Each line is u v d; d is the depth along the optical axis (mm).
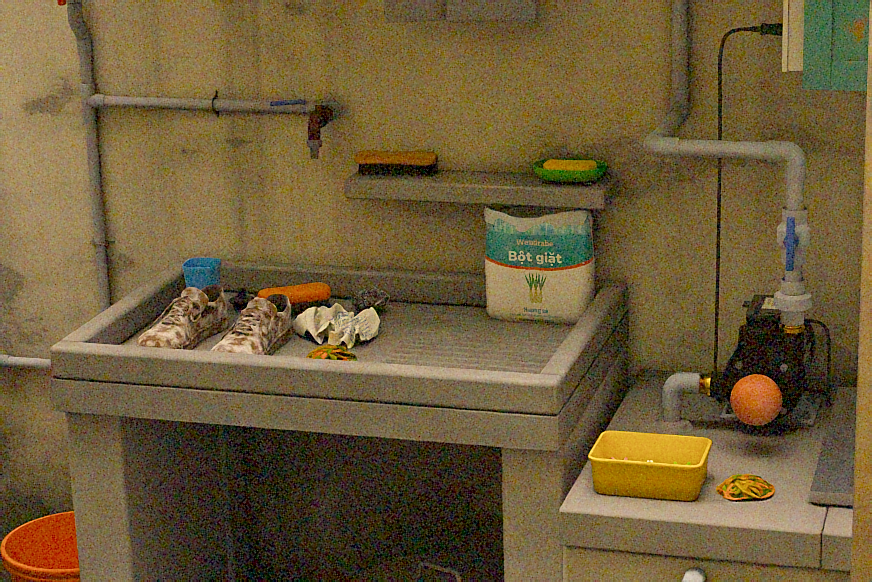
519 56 3400
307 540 3806
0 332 3872
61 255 3780
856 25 2920
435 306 3533
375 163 3451
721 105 3111
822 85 2955
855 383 3387
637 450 3029
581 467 3155
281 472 3778
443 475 3679
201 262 3527
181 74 3596
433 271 3548
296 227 3618
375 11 3452
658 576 2908
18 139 3734
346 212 3580
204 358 3122
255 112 3575
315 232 3610
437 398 3019
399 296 3553
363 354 3285
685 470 2894
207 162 3632
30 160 3739
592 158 3415
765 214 3354
